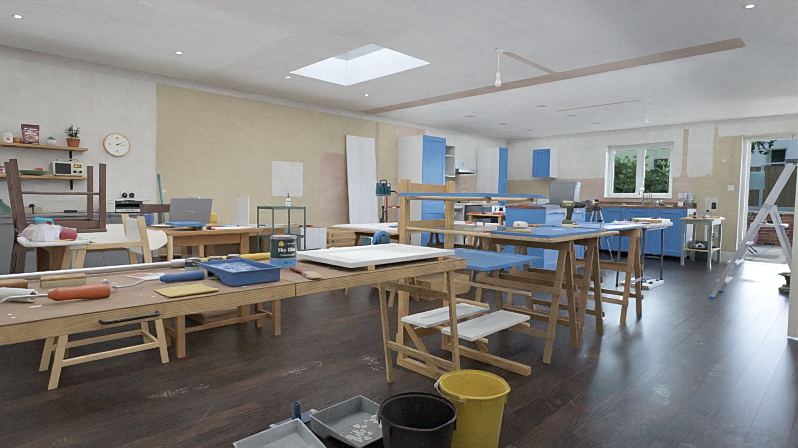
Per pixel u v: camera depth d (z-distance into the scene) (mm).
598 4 3159
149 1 3219
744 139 7508
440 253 1951
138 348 2579
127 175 5083
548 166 9451
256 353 2869
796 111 6758
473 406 1698
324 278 1490
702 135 7833
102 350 2882
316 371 2590
